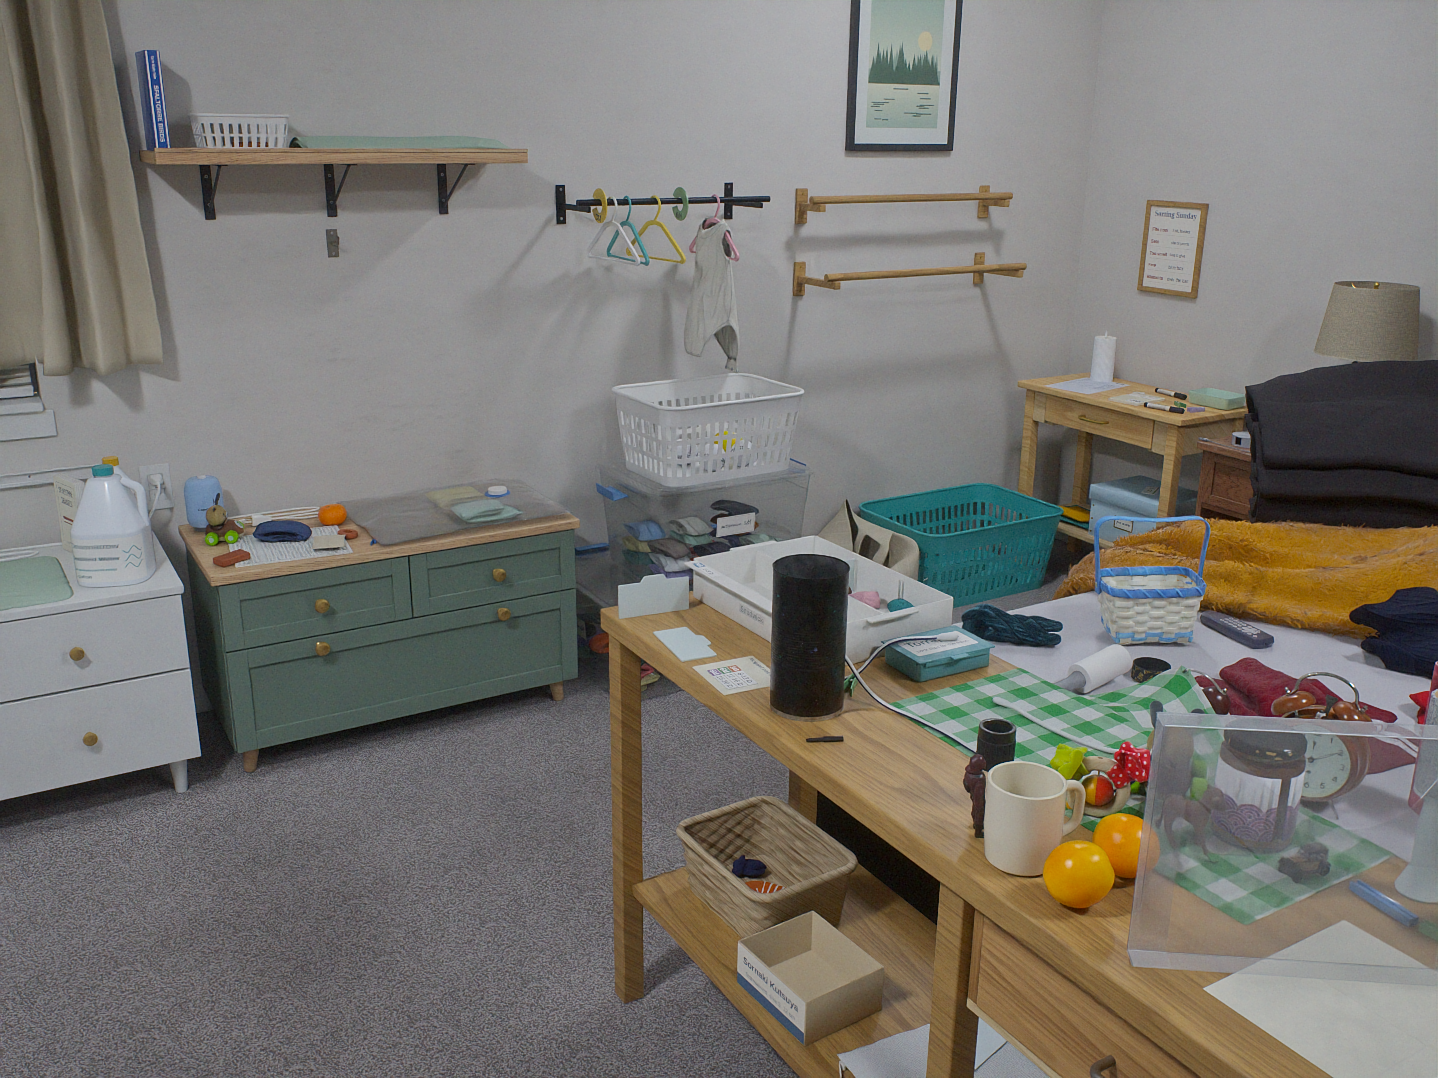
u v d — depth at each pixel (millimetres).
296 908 2514
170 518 3181
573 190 3499
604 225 3423
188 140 2975
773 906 1979
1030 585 4292
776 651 1668
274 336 3193
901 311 4204
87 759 2761
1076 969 1211
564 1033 2176
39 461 2994
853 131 3895
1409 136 3480
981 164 4212
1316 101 3696
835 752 1589
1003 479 4657
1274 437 2799
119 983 2289
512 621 3248
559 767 3078
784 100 3765
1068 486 4766
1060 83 4295
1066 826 1369
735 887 2000
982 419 4523
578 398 3677
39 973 2314
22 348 2918
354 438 3368
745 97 3696
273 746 3165
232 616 2866
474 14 3236
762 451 3489
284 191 3114
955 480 4534
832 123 3872
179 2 2890
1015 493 4464
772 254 3886
